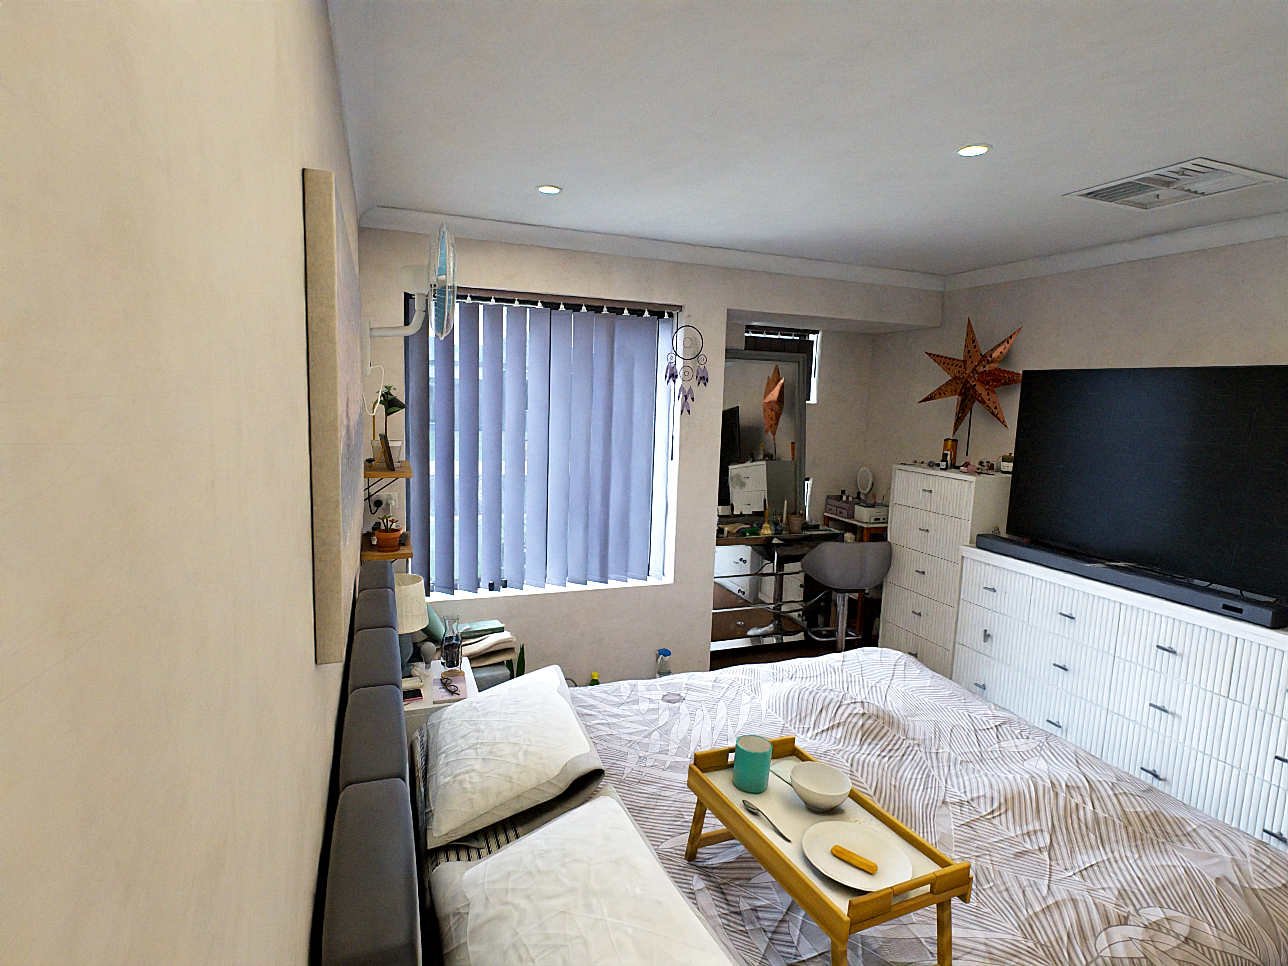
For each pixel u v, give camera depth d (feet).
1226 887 4.983
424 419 10.519
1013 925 4.535
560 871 4.477
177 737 0.918
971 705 7.837
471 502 10.970
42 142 0.568
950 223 9.483
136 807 0.763
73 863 0.607
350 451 3.632
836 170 7.446
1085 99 5.520
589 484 11.549
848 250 11.431
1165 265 9.845
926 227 9.746
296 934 2.104
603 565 11.905
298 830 2.185
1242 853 5.304
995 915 4.626
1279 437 7.845
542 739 6.005
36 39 0.560
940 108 5.784
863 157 7.018
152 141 0.847
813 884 3.819
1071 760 6.651
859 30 4.606
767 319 13.509
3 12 0.511
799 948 4.329
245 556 1.392
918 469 12.459
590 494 11.887
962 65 5.034
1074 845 5.417
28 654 0.535
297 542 2.257
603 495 11.767
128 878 0.737
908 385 14.657
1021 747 6.951
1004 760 6.680
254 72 1.569
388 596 6.001
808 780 4.904
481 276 10.451
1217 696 7.847
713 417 12.195
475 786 5.645
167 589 0.883
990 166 7.153
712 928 4.004
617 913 4.030
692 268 11.682
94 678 0.657
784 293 12.390
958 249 11.072
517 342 10.935
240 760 1.318
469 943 4.224
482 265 10.435
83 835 0.628
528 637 11.475
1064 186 7.720
